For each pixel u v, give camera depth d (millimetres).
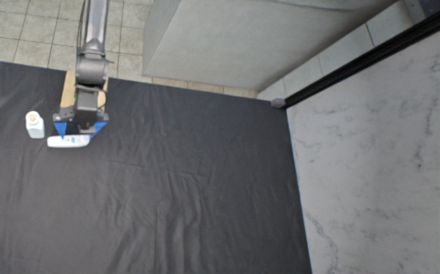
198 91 870
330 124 695
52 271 668
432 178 482
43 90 858
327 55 1296
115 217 719
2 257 677
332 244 641
